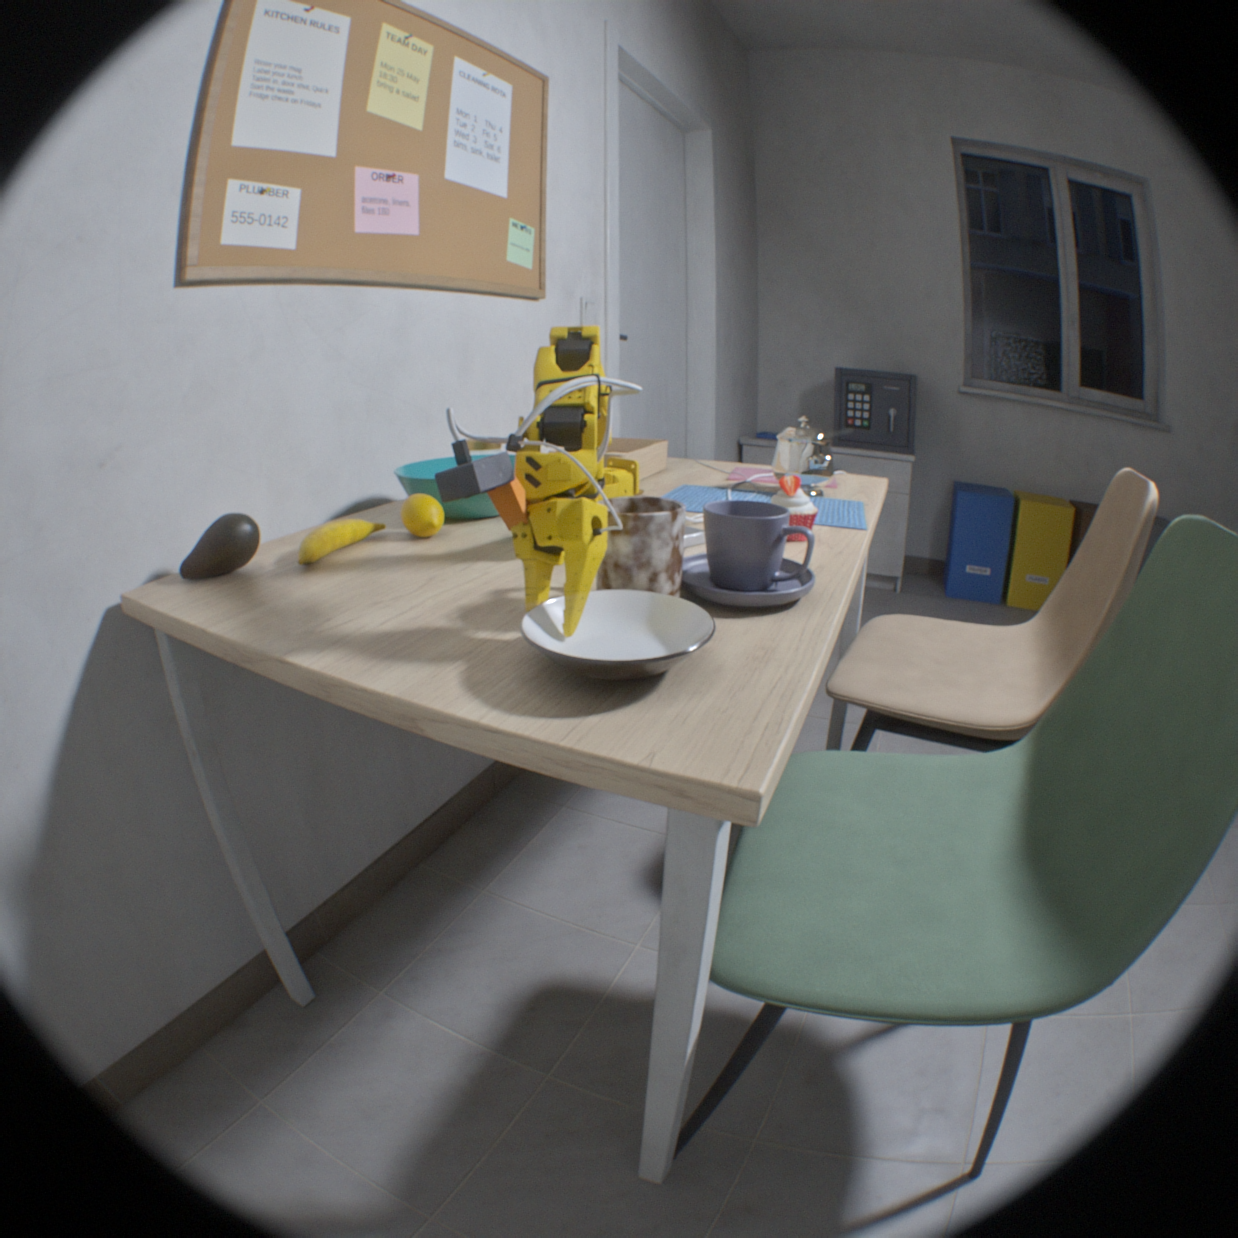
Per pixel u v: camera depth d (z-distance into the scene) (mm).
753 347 3204
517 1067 826
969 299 2819
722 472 1369
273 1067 739
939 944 516
